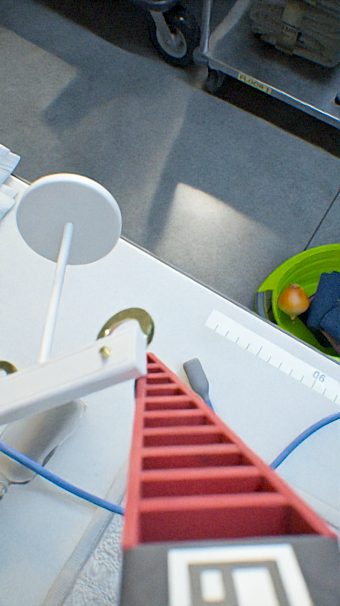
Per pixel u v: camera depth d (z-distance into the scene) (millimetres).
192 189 1482
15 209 439
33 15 1707
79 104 1582
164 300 412
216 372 392
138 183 1487
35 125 1555
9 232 432
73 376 141
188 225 1442
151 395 139
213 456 103
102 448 373
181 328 404
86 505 360
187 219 1448
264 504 85
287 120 1567
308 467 369
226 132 1550
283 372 393
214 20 1704
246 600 64
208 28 1357
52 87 1604
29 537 352
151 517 84
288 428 379
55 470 368
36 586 342
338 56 1395
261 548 73
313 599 64
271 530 86
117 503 356
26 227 210
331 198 1475
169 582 67
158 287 416
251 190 1482
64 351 397
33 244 217
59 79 1615
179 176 1496
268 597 64
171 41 1525
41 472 328
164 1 1357
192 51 1523
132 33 1682
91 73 1624
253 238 1430
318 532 77
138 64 1638
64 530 354
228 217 1451
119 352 138
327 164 1514
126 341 139
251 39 1455
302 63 1427
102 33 1681
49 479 331
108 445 374
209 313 408
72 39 1672
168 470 96
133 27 1691
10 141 1535
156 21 1493
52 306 173
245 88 1607
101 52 1654
